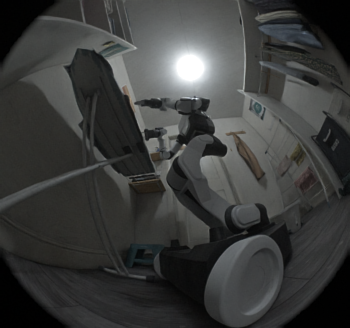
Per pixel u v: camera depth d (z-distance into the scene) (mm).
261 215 441
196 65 1484
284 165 898
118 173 981
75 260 272
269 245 126
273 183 1121
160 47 1210
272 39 497
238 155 1553
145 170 984
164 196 1333
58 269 135
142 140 760
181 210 1260
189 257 206
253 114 1812
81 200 517
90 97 464
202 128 862
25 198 82
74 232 376
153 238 1004
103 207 711
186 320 65
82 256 332
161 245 785
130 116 604
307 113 606
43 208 240
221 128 2064
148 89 1766
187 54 1330
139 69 1463
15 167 123
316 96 377
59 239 259
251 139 1734
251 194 1123
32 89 155
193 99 706
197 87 1802
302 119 694
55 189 345
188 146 672
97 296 107
